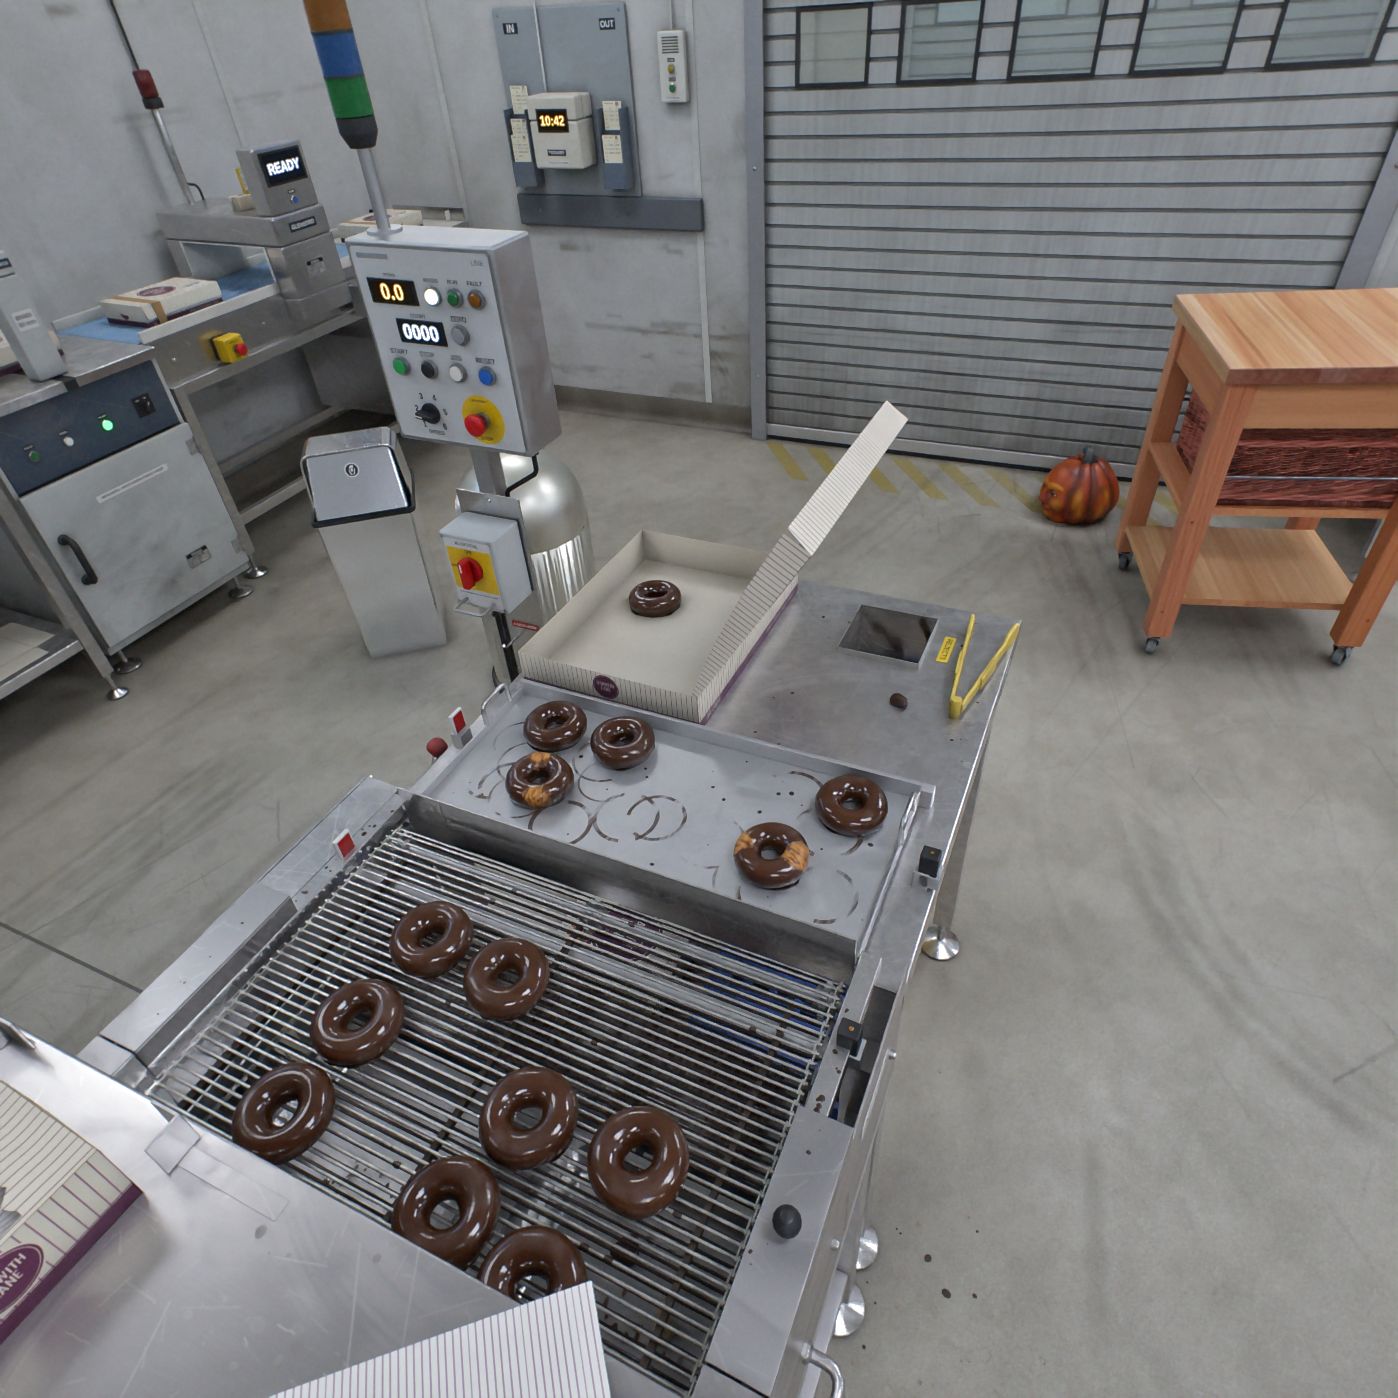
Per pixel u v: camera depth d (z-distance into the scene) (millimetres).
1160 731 2506
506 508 1749
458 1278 619
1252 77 2788
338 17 1322
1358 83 2704
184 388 3080
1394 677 2620
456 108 3968
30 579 2880
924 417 3836
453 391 1589
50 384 2626
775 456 4055
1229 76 2808
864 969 943
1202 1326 1451
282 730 2759
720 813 1160
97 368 2720
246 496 4057
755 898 1051
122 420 2838
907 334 3664
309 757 2653
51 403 2647
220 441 3908
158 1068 924
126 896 2285
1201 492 2381
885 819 1119
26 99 3021
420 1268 625
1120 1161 1645
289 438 4045
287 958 1080
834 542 3428
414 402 1644
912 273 3525
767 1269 707
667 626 1528
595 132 3755
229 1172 684
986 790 2374
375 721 2763
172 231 3406
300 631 3182
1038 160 3140
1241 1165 1629
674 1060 976
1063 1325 1461
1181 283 3178
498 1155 808
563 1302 558
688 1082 874
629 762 1223
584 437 4359
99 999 2054
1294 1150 1644
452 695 2840
